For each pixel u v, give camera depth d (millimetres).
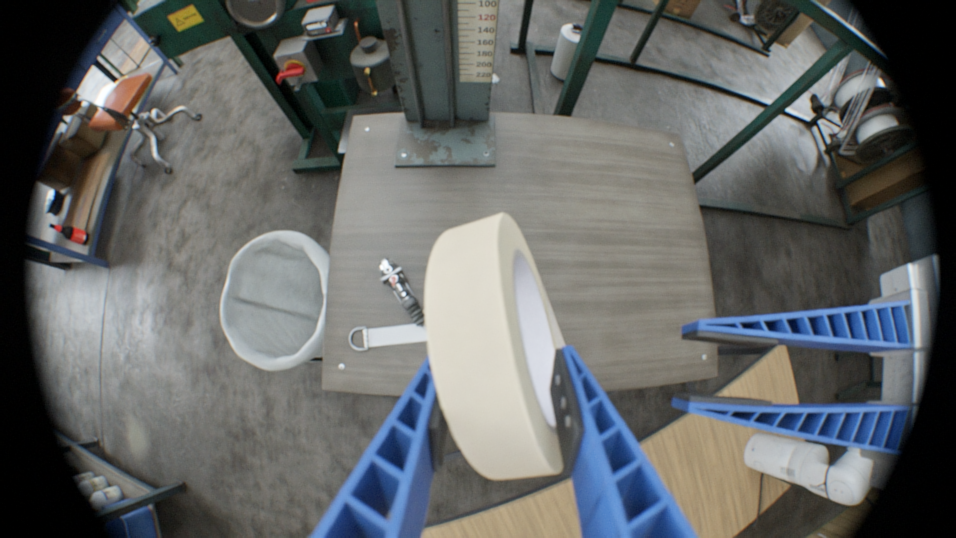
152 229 1279
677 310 466
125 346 1125
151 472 984
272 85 995
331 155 1387
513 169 507
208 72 1538
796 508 1038
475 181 500
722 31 1806
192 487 1000
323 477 1079
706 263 485
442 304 70
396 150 500
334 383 426
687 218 502
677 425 580
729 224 1387
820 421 65
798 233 1407
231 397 1126
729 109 1578
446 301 70
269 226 1302
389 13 302
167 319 1180
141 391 1082
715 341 93
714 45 1738
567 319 458
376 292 457
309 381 1166
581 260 478
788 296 1316
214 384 1132
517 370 62
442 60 384
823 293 1331
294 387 1157
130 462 976
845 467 289
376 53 673
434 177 499
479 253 74
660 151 530
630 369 444
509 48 1574
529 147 518
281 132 1415
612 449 60
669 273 479
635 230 492
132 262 1231
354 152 507
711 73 1647
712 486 546
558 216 492
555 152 517
